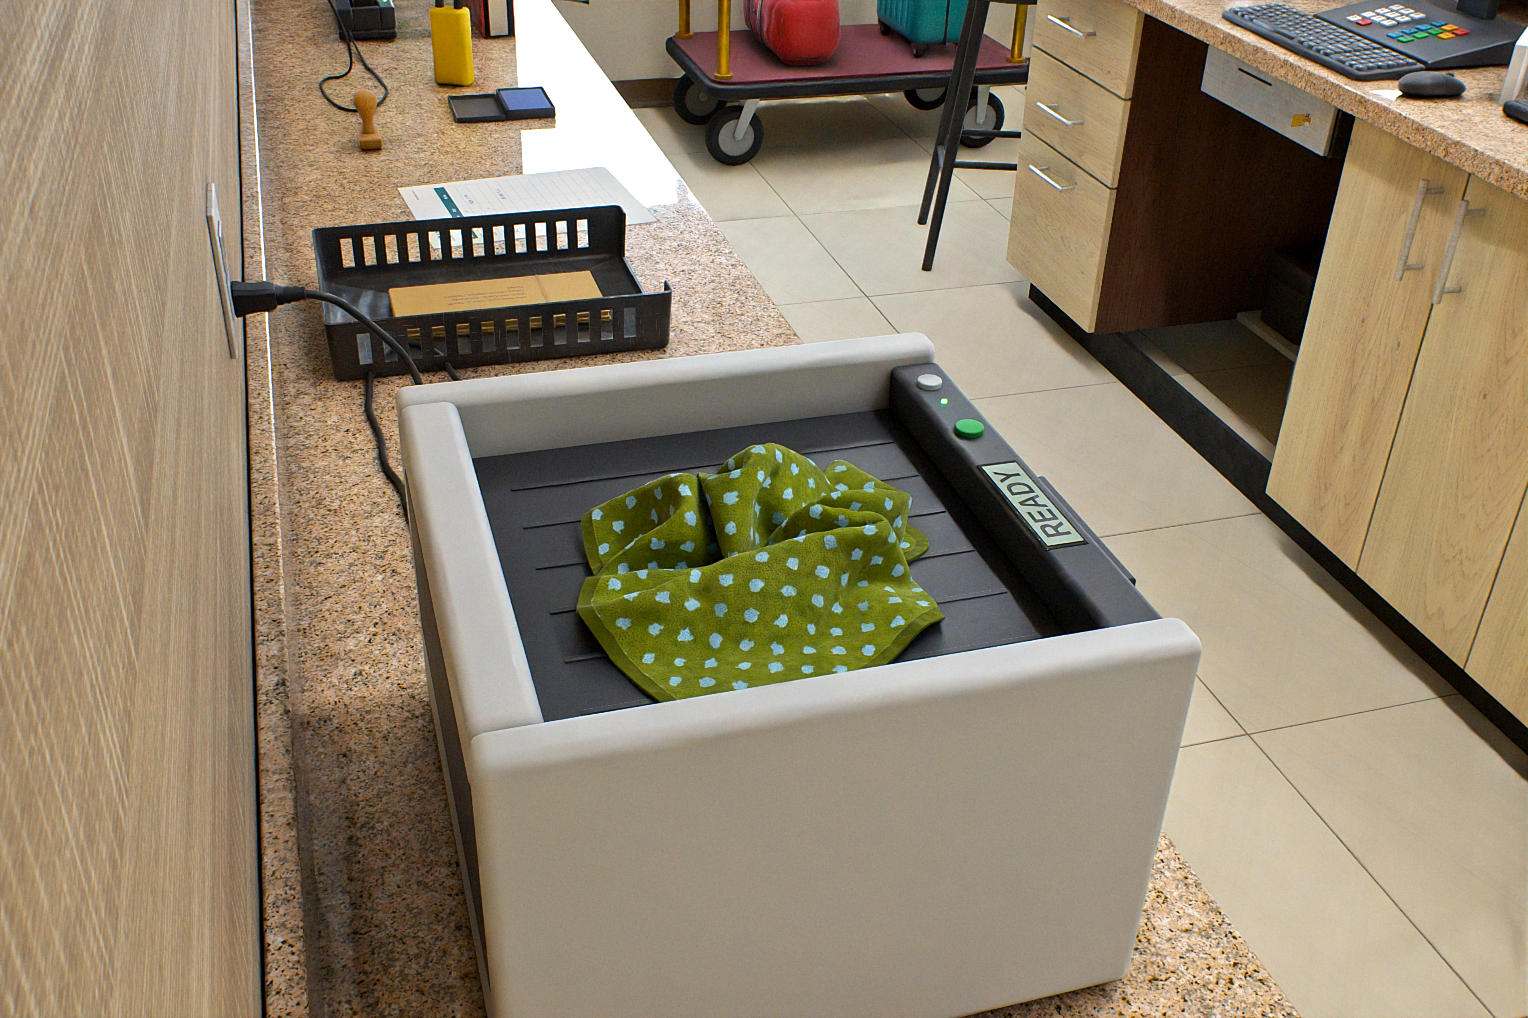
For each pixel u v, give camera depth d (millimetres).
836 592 808
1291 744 2452
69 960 331
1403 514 2551
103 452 472
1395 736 2476
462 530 798
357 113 2198
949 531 893
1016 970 823
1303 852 2242
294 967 735
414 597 1172
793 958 763
